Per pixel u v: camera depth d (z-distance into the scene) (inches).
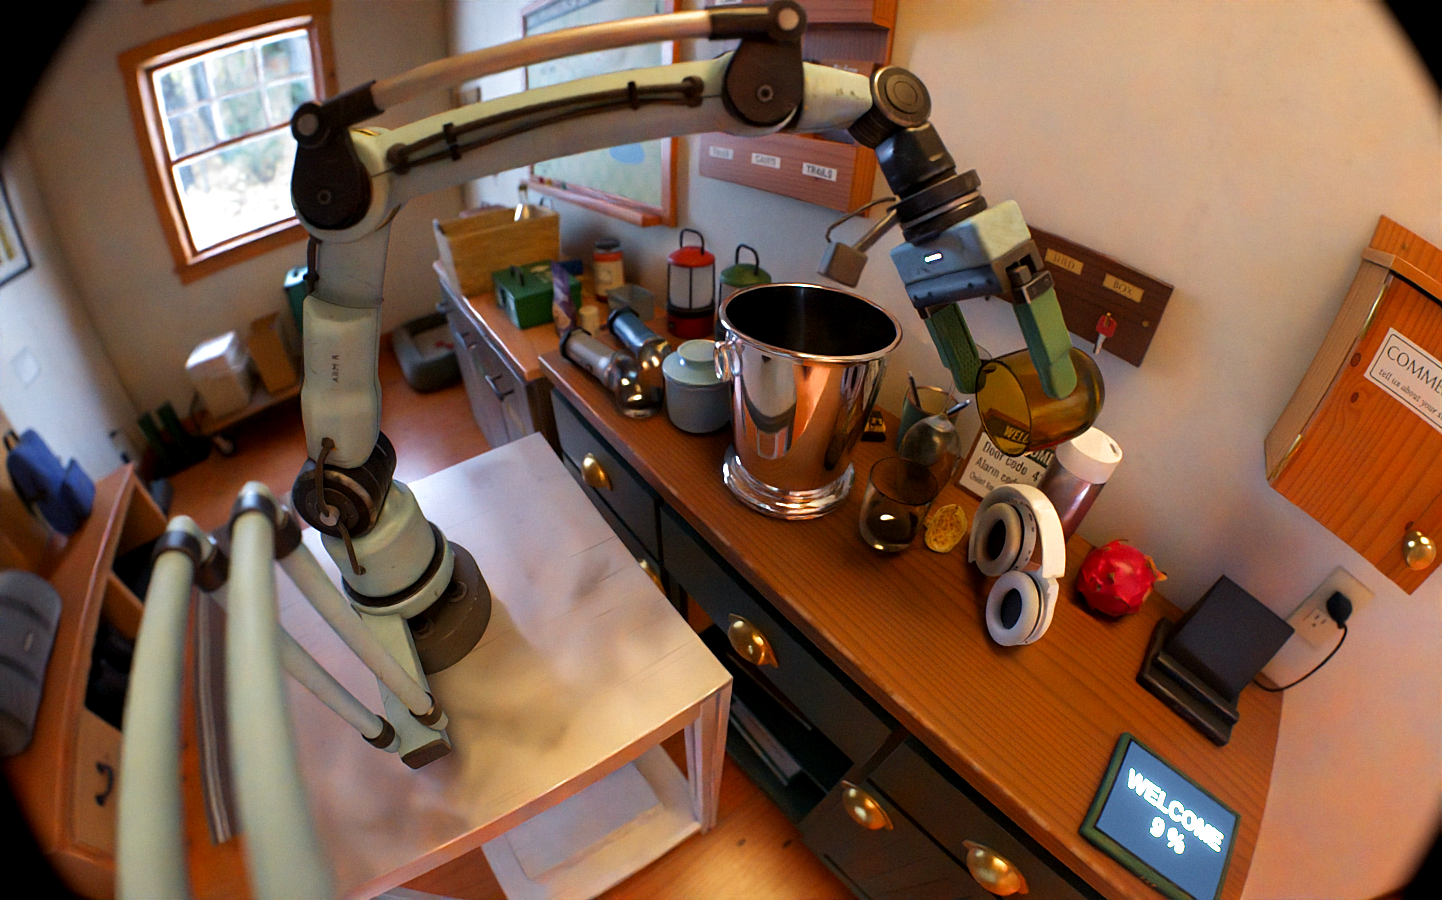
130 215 51.66
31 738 15.77
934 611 21.29
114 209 48.36
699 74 9.33
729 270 33.77
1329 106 8.44
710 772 27.27
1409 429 7.94
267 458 76.79
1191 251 15.94
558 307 43.17
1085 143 17.59
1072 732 16.40
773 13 7.70
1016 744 16.26
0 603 17.53
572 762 15.64
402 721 12.77
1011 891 15.43
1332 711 14.14
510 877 31.45
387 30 69.64
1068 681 18.24
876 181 27.57
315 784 12.95
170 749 2.91
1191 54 11.88
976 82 20.05
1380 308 7.92
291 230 79.66
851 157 25.65
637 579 22.22
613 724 16.95
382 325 107.12
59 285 42.23
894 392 33.52
